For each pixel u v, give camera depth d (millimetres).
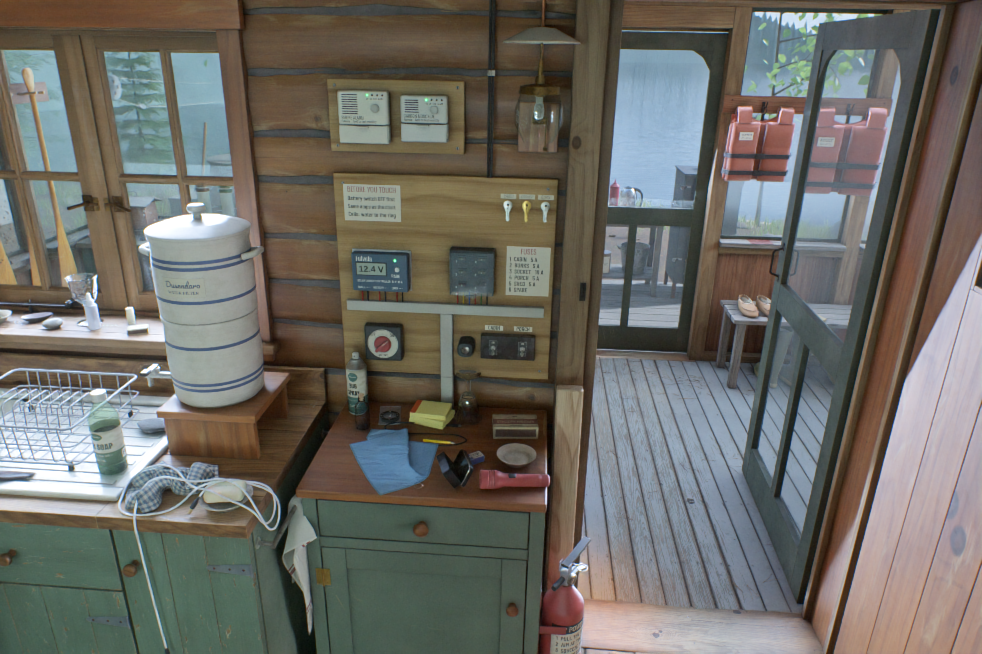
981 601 1499
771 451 3483
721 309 4434
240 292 1647
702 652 2296
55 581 1606
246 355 1705
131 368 2040
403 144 1746
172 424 1715
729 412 3856
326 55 1703
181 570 1564
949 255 1649
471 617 1752
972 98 1622
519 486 1636
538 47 1660
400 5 1655
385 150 1755
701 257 4280
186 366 1657
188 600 1595
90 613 1634
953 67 1712
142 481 1582
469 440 1839
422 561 1691
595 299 1872
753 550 2778
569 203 1738
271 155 1803
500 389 2005
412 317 1914
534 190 1762
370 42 1682
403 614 1765
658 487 3175
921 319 1755
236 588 1571
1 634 1682
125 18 1677
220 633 1625
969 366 1564
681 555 2744
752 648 2312
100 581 1595
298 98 1747
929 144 1805
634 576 2629
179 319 1612
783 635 2365
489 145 1725
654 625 2400
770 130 3871
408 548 1679
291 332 1988
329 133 1781
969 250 1577
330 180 1824
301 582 1688
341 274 1884
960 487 1581
